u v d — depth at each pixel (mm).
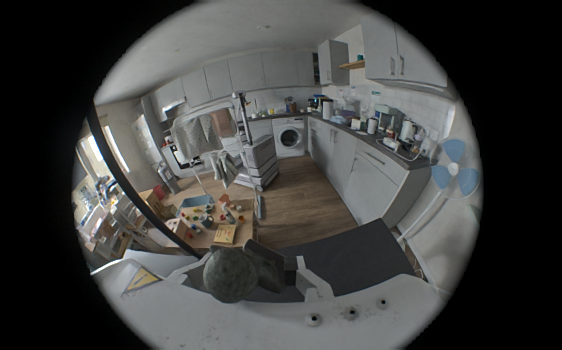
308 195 1648
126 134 1214
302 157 2513
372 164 810
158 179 2240
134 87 811
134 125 1303
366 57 558
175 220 810
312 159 2409
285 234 1244
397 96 666
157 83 1265
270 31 869
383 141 674
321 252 333
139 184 1663
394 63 359
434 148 390
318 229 1238
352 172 1116
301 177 1977
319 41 1138
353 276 255
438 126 374
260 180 1638
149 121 1450
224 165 1158
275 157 1846
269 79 1680
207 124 680
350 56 946
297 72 1625
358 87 1141
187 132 685
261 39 1084
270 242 1189
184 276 53
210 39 754
